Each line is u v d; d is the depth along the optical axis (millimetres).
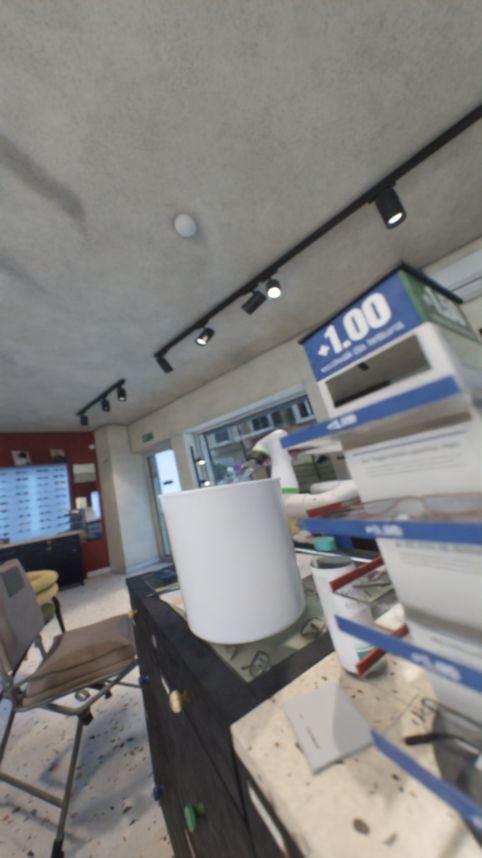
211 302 1955
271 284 1659
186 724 471
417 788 220
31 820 858
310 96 977
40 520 3822
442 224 1607
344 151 1162
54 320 1885
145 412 4101
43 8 727
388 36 868
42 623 1195
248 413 3178
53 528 3864
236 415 3249
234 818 325
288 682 359
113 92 894
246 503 510
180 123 993
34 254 1395
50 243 1352
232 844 338
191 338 2363
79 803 886
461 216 1573
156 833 773
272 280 1687
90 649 1050
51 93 875
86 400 3317
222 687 368
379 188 1308
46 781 978
